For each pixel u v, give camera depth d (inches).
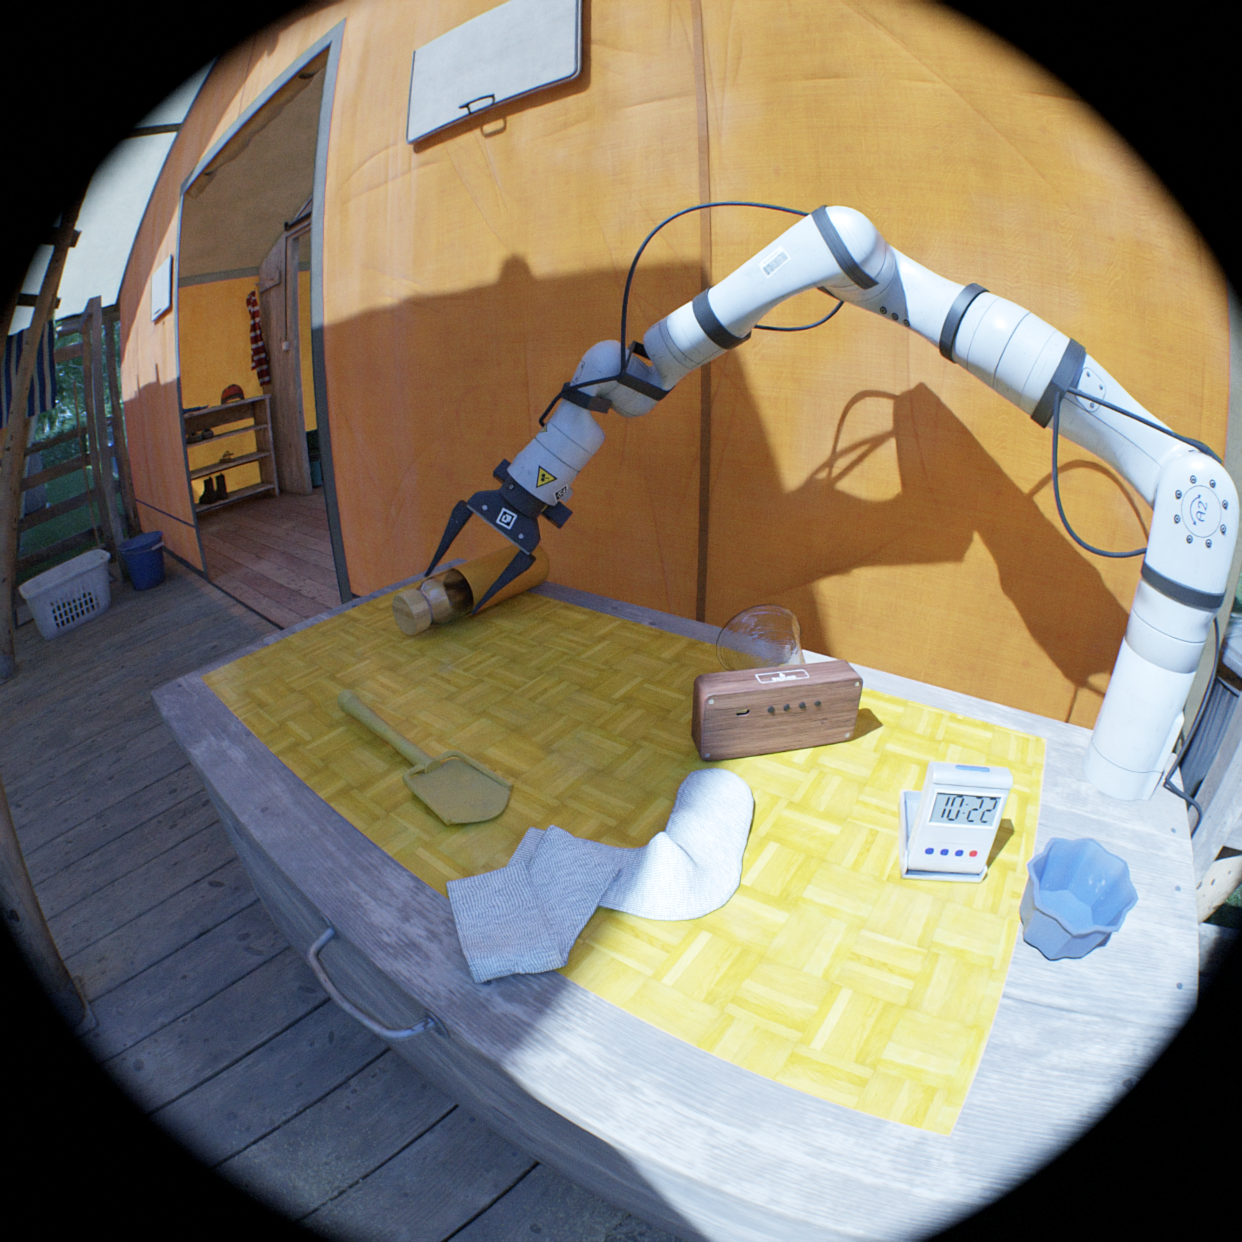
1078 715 27.02
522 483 28.95
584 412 27.91
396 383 49.36
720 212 29.14
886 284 21.06
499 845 18.16
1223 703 32.92
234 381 157.34
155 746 55.67
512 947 13.95
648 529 39.64
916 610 31.34
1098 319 20.05
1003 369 17.48
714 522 36.74
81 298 111.43
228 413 156.76
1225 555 12.68
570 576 45.02
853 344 28.28
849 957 13.79
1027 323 16.43
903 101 20.56
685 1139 9.49
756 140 26.02
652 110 28.20
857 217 18.81
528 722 24.34
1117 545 23.30
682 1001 13.03
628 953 14.49
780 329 26.65
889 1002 12.25
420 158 39.06
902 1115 9.16
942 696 25.21
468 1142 23.96
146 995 27.72
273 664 28.43
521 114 32.81
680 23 24.18
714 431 34.61
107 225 89.65
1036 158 18.10
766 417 32.52
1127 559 23.13
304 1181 18.85
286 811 18.91
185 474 96.25
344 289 49.83
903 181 22.92
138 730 58.07
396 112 38.51
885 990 12.62
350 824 18.67
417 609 29.80
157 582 103.19
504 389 42.60
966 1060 10.09
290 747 22.24
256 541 126.66
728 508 35.89
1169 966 10.16
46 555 114.52
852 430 30.10
